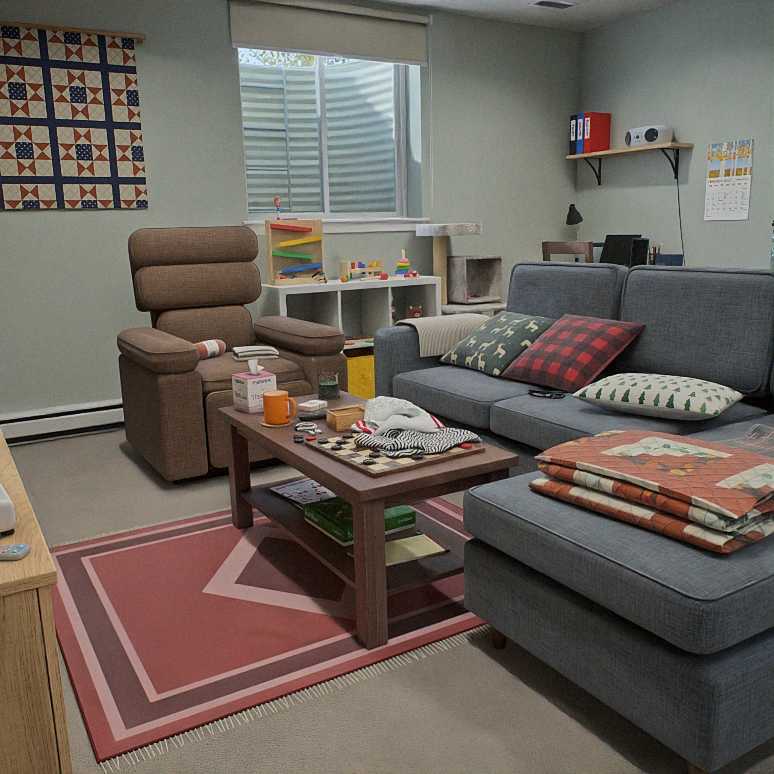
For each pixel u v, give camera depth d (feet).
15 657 3.864
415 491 6.357
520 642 5.725
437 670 6.033
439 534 7.496
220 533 8.837
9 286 12.509
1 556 3.988
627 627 4.826
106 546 8.554
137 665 6.179
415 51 15.574
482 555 6.016
